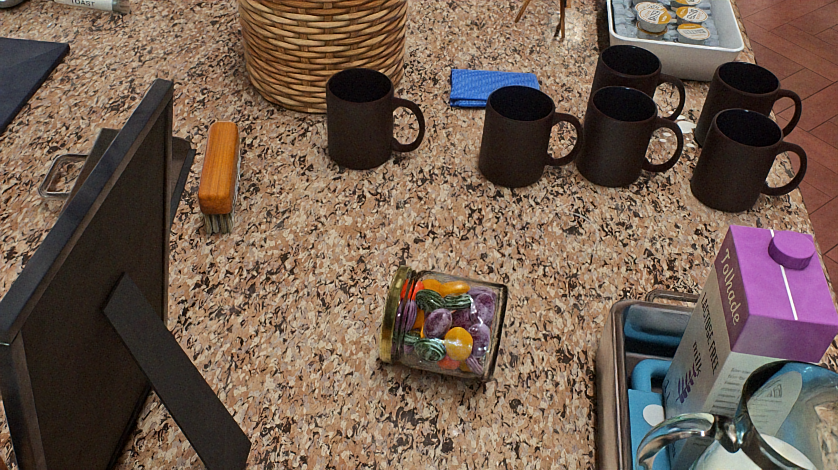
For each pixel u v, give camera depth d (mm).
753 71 1010
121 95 1063
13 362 398
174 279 824
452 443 698
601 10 1301
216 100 1064
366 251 867
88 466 597
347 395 729
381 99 912
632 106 965
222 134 913
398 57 1071
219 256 852
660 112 1091
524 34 1231
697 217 934
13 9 1219
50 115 1023
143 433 691
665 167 965
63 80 1083
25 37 1160
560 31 1243
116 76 1096
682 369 653
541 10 1291
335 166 973
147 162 540
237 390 728
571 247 887
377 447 691
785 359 539
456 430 707
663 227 918
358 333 783
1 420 693
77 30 1181
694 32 1143
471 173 974
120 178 493
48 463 501
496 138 919
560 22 1265
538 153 930
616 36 1110
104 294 524
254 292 816
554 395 740
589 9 1302
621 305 724
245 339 771
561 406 731
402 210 919
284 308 802
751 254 556
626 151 927
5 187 917
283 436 695
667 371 731
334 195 933
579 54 1195
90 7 1215
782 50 3097
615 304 727
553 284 844
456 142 1019
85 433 566
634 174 961
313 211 911
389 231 892
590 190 961
